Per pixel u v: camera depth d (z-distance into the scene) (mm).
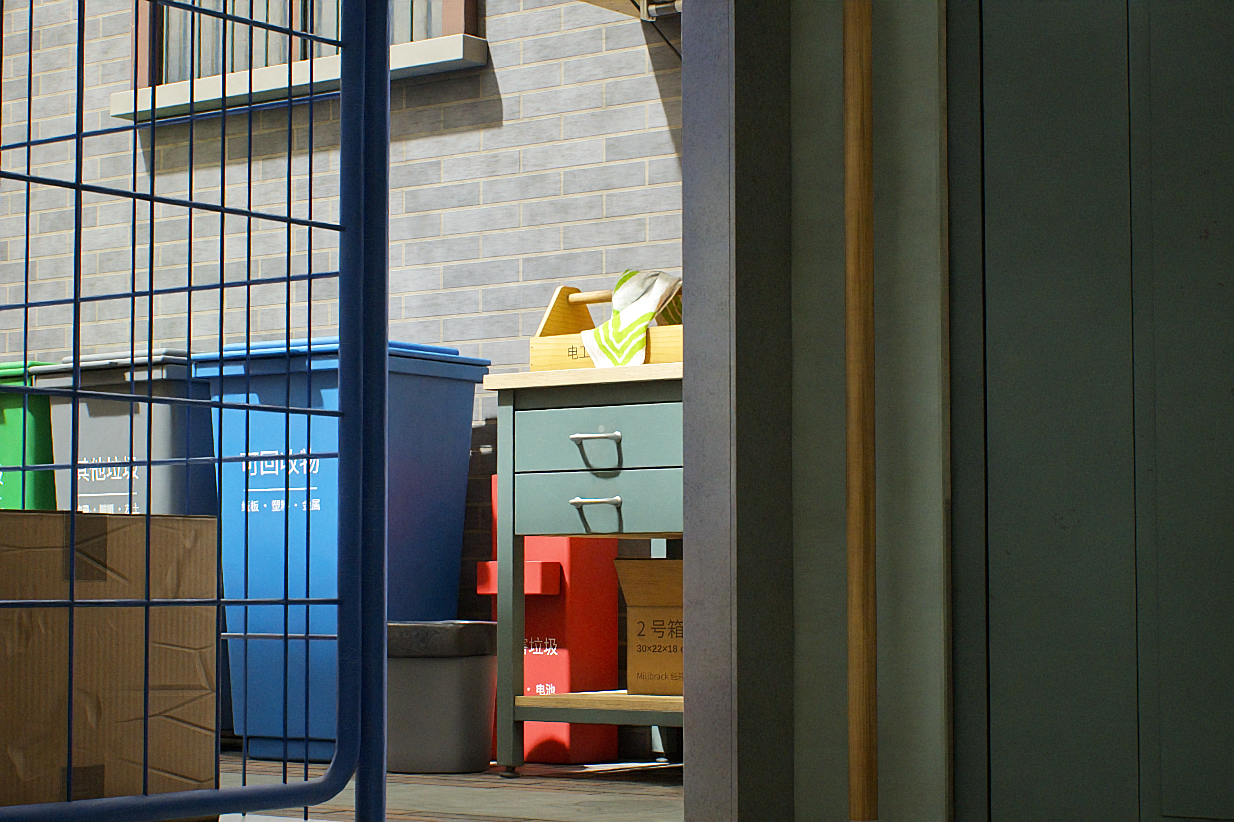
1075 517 2039
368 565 2068
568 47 5836
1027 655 2058
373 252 2085
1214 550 1963
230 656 5615
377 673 2064
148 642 1881
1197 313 1982
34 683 1932
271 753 5556
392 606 5522
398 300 6108
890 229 2143
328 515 5456
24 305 2354
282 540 5529
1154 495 1999
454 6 5985
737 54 2145
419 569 5597
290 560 5516
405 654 5154
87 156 6807
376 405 2078
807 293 2189
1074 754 2028
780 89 2196
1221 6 1983
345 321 2063
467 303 5977
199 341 6511
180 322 6557
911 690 2107
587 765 5435
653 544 5532
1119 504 2016
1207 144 1984
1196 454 1976
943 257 2116
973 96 2115
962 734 2089
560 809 4349
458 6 5978
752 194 2154
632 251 5695
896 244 2138
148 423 1892
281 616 5530
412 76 6112
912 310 2126
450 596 5690
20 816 1771
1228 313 1966
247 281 2181
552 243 5833
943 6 2134
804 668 2170
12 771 1911
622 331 5064
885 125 2151
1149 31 2022
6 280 6980
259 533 5566
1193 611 1970
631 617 5138
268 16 6366
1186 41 2000
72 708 1820
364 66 2086
